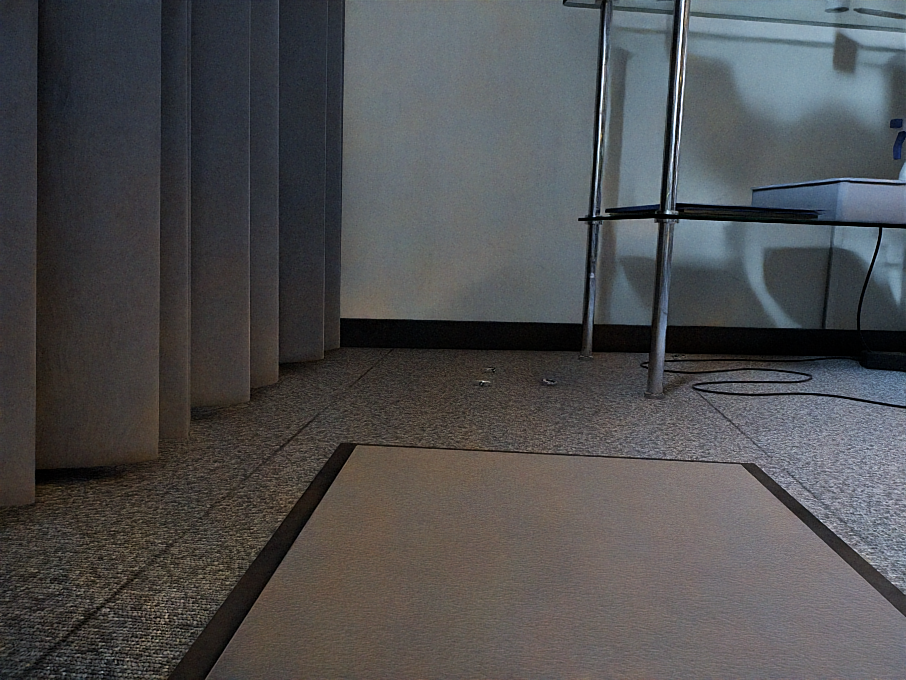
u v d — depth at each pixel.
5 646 0.403
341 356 1.364
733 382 1.246
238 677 0.373
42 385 0.617
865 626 0.446
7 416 0.541
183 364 0.733
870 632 0.440
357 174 1.441
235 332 0.872
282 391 1.055
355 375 1.191
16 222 0.532
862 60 1.536
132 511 0.597
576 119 1.479
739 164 1.532
